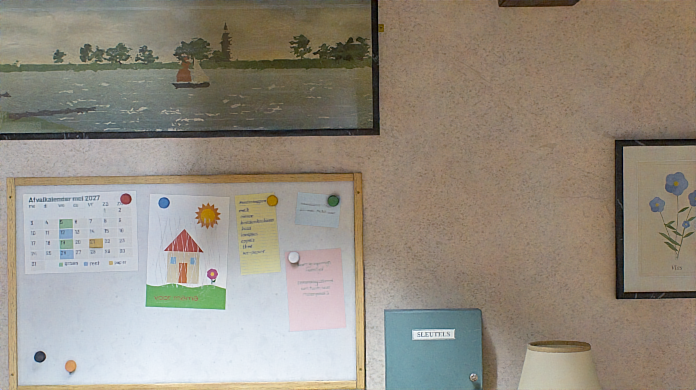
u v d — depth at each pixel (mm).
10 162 3189
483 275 3200
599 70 3209
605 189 3206
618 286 3181
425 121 3202
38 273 3176
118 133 3171
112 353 3177
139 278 3179
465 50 3205
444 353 3124
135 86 3182
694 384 3204
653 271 3192
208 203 3182
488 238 3201
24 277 3176
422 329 3123
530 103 3206
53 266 3176
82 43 3181
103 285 3178
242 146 3196
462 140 3203
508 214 3203
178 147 3194
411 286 3198
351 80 3188
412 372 3122
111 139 3192
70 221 3178
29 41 3180
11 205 3168
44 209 3177
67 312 3176
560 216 3204
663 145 3172
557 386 2930
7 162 3189
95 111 3180
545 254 3203
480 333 3125
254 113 3185
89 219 3178
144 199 3181
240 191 3184
